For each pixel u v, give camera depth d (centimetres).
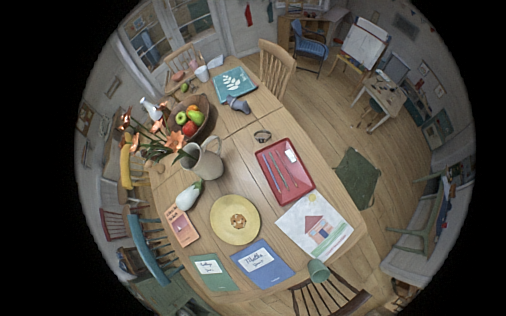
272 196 47.2
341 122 144.7
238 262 37.0
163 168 49.1
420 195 104.3
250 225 42.8
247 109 56.1
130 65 58.0
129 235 49.3
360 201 112.7
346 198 46.1
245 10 107.5
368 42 84.7
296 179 48.4
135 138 12.4
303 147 53.7
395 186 115.0
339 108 152.1
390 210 105.1
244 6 99.1
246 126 57.2
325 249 39.0
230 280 33.1
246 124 57.5
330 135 138.6
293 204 46.1
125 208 61.2
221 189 47.9
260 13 123.3
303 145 54.0
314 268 30.6
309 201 46.2
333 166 126.6
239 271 35.7
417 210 92.9
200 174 37.5
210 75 72.2
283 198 46.1
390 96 101.0
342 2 113.0
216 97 64.1
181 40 107.9
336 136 138.2
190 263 34.6
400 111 159.3
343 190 47.3
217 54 178.6
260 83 66.8
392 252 77.9
